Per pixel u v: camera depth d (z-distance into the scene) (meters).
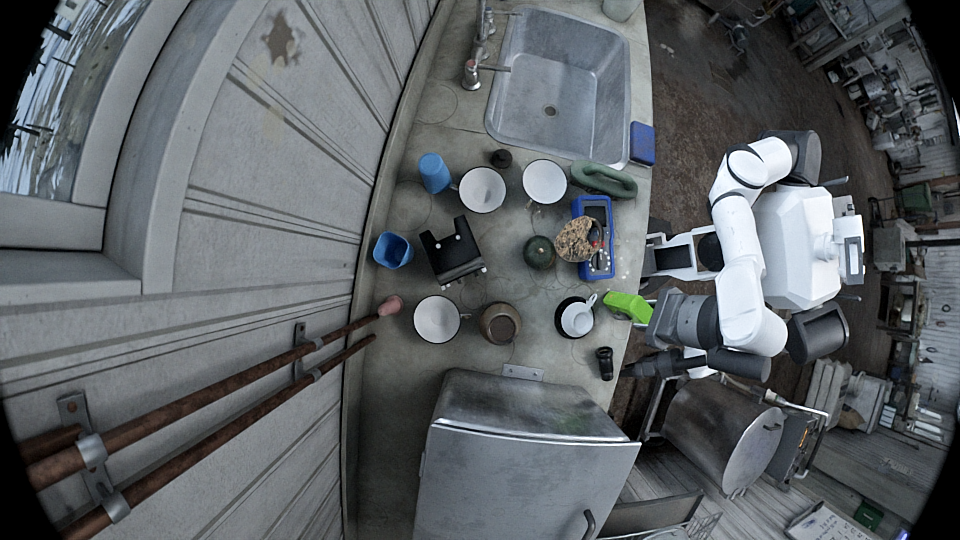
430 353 0.606
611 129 0.687
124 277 0.091
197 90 0.112
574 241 0.541
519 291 0.610
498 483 0.361
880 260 1.384
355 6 0.263
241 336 0.230
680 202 1.536
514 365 0.608
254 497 0.223
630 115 0.616
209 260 0.177
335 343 0.482
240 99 0.164
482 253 0.608
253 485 0.223
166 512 0.088
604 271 0.570
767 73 1.572
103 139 0.077
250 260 0.235
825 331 0.307
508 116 0.813
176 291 0.139
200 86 0.113
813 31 1.070
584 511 0.363
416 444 0.606
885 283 1.556
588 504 0.364
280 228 0.276
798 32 1.332
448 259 0.509
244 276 0.229
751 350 0.250
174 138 0.108
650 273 0.868
